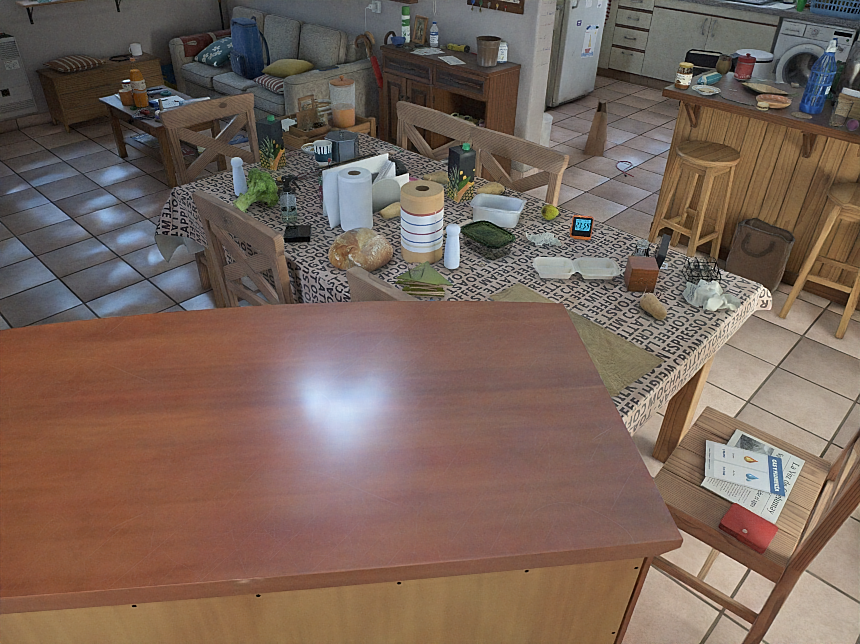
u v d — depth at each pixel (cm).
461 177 243.8
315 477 86.7
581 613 87.1
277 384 102.0
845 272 330.7
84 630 76.7
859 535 219.4
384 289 162.7
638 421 161.2
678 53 628.4
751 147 338.7
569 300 194.7
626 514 82.5
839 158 311.6
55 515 80.8
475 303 121.7
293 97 458.4
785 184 334.2
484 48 402.4
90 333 112.1
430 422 95.7
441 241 210.5
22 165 473.7
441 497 84.4
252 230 200.3
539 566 79.3
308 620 80.6
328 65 494.3
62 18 527.7
